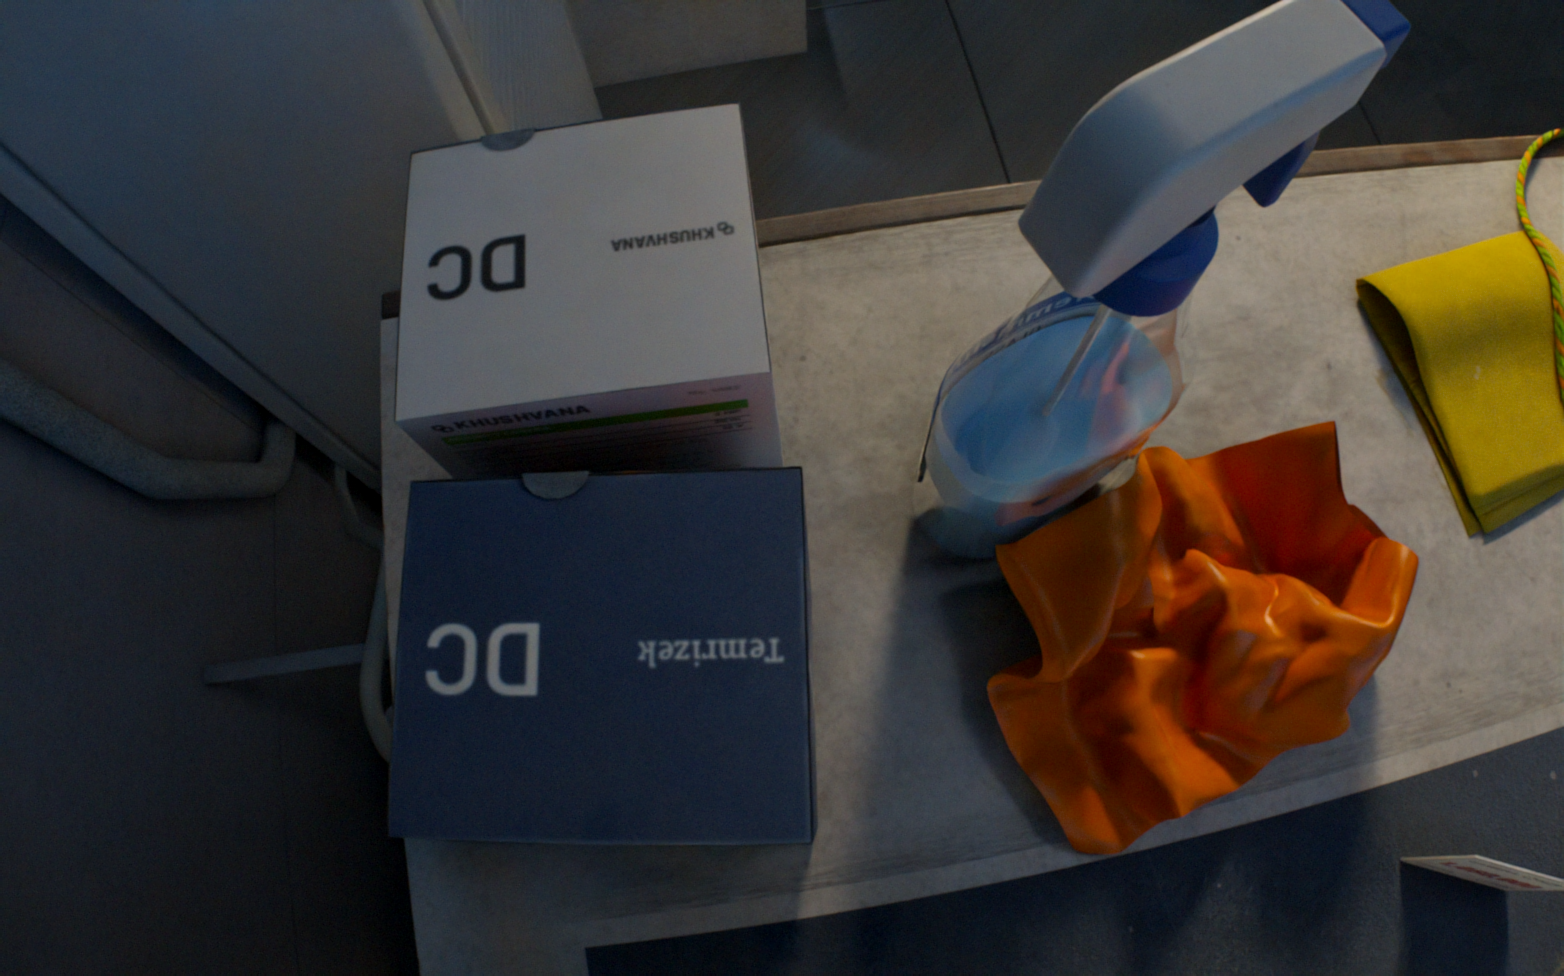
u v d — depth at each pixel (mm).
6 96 431
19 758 488
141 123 480
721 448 307
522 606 243
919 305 432
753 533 247
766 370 261
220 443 797
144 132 487
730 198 279
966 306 431
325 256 638
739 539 246
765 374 261
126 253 584
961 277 435
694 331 265
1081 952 343
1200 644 363
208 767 689
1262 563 383
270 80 477
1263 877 346
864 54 1372
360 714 987
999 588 390
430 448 282
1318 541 357
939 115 1330
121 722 595
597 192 282
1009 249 439
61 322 592
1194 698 359
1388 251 431
